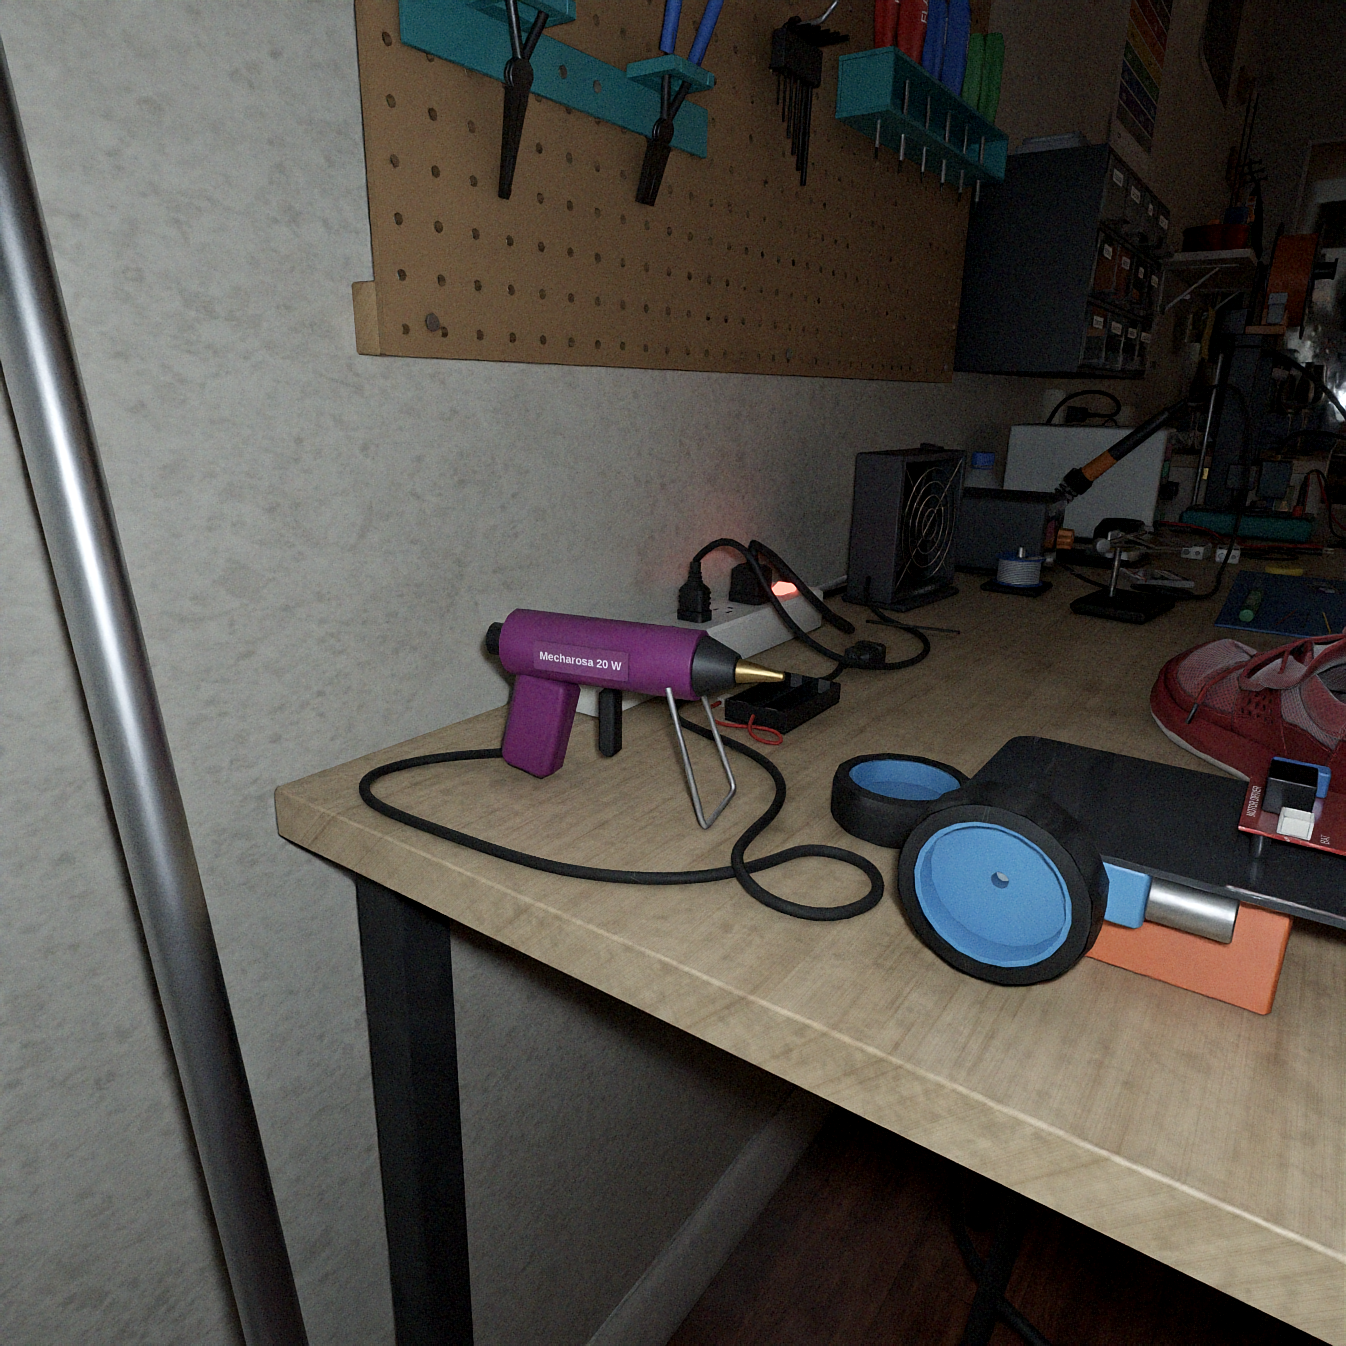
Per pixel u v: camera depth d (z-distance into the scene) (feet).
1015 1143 0.870
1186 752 1.751
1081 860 0.934
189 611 1.404
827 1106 4.185
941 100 2.827
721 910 1.187
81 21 1.157
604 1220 2.783
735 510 2.660
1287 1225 0.752
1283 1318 0.763
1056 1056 0.938
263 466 1.459
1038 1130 0.853
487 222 1.629
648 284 2.023
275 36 1.354
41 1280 1.405
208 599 1.424
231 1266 1.205
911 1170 3.954
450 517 1.791
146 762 1.079
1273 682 1.515
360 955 1.806
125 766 1.069
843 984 1.044
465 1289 1.913
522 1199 2.410
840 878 1.271
